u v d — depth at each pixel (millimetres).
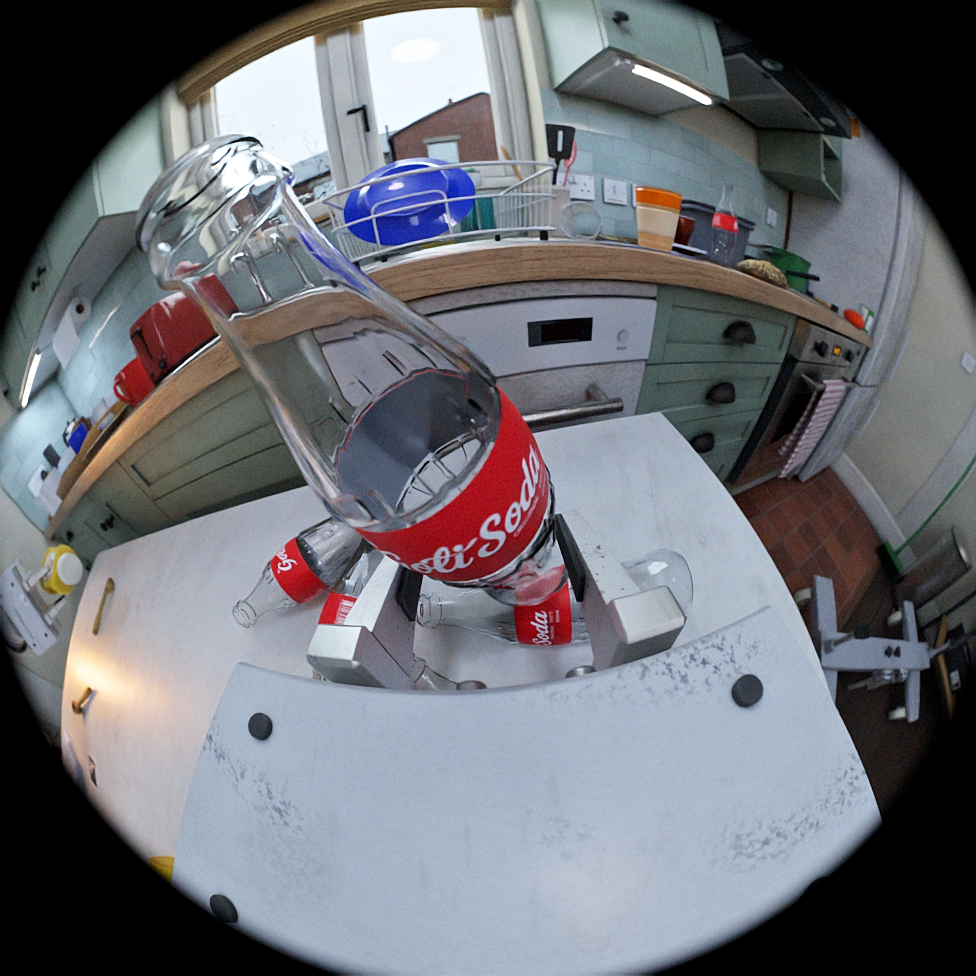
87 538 279
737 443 627
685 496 239
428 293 245
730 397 454
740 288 264
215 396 271
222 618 188
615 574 68
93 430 215
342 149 362
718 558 192
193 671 142
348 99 217
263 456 369
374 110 290
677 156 388
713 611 165
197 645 162
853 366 471
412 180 244
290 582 174
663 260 241
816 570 693
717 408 507
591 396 417
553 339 333
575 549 87
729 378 458
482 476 50
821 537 777
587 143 401
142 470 285
